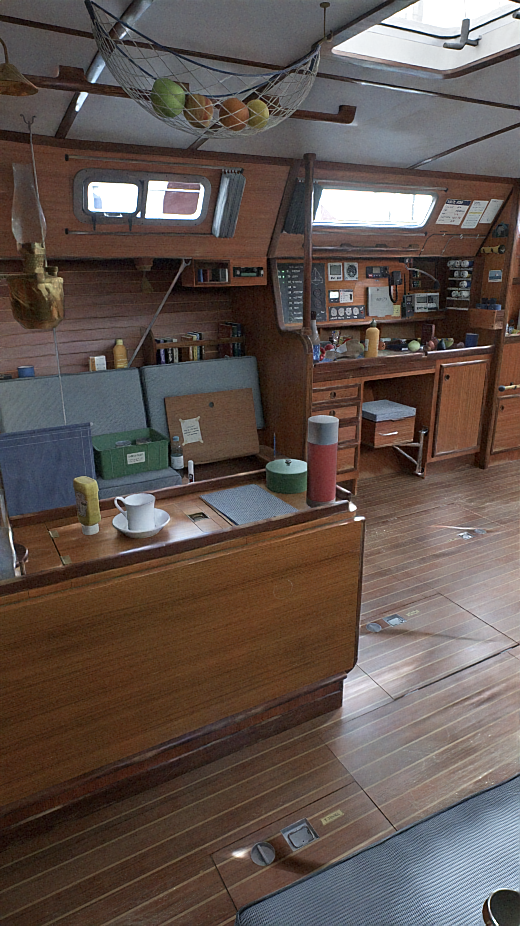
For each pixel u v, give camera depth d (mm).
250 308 3468
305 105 2126
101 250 2707
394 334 4349
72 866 1399
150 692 1443
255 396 3480
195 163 2586
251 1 1343
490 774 1640
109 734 1420
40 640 1261
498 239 3667
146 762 1581
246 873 1380
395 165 3015
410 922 758
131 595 1338
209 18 1433
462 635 2255
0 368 3007
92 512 1462
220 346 3634
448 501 3527
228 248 2991
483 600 2487
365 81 1927
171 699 1481
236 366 3394
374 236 3345
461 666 2081
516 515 3322
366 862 838
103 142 2357
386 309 3855
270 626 1572
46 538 1476
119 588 1317
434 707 1890
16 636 1232
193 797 1578
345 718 1847
